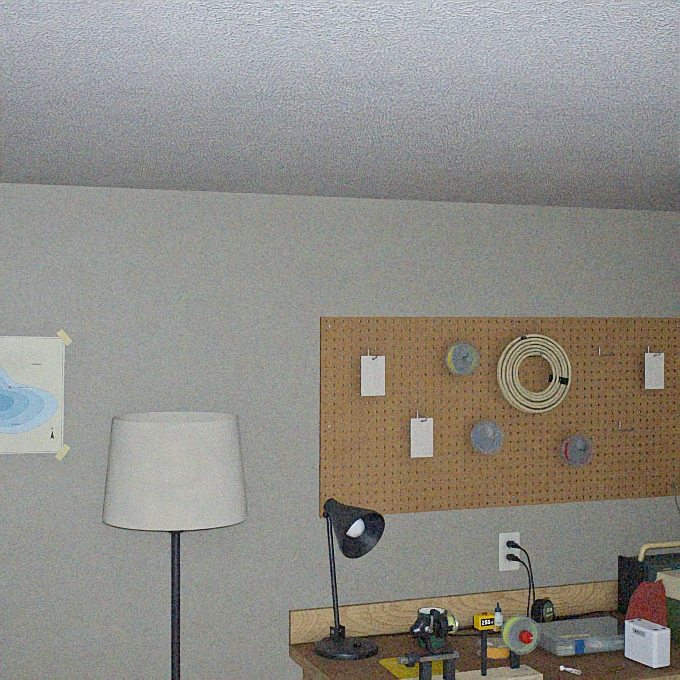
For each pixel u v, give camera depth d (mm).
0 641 2964
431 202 3369
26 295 2963
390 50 1428
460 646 3199
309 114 1895
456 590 3434
